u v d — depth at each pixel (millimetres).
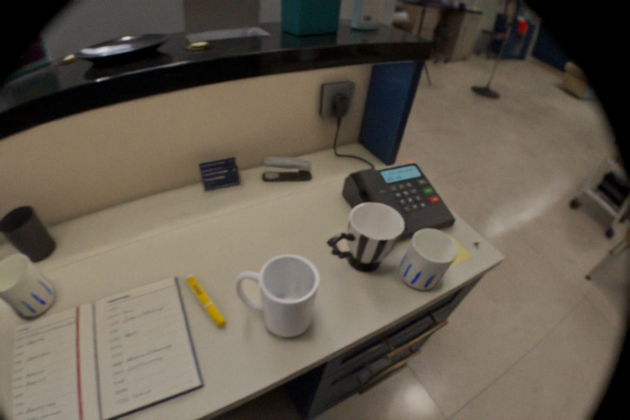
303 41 501
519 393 1127
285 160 713
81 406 380
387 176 680
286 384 1093
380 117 770
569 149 2632
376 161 828
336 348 468
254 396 434
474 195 1996
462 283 562
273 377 435
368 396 1126
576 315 1377
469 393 1133
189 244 600
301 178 749
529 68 4747
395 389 1145
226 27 533
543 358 1227
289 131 756
